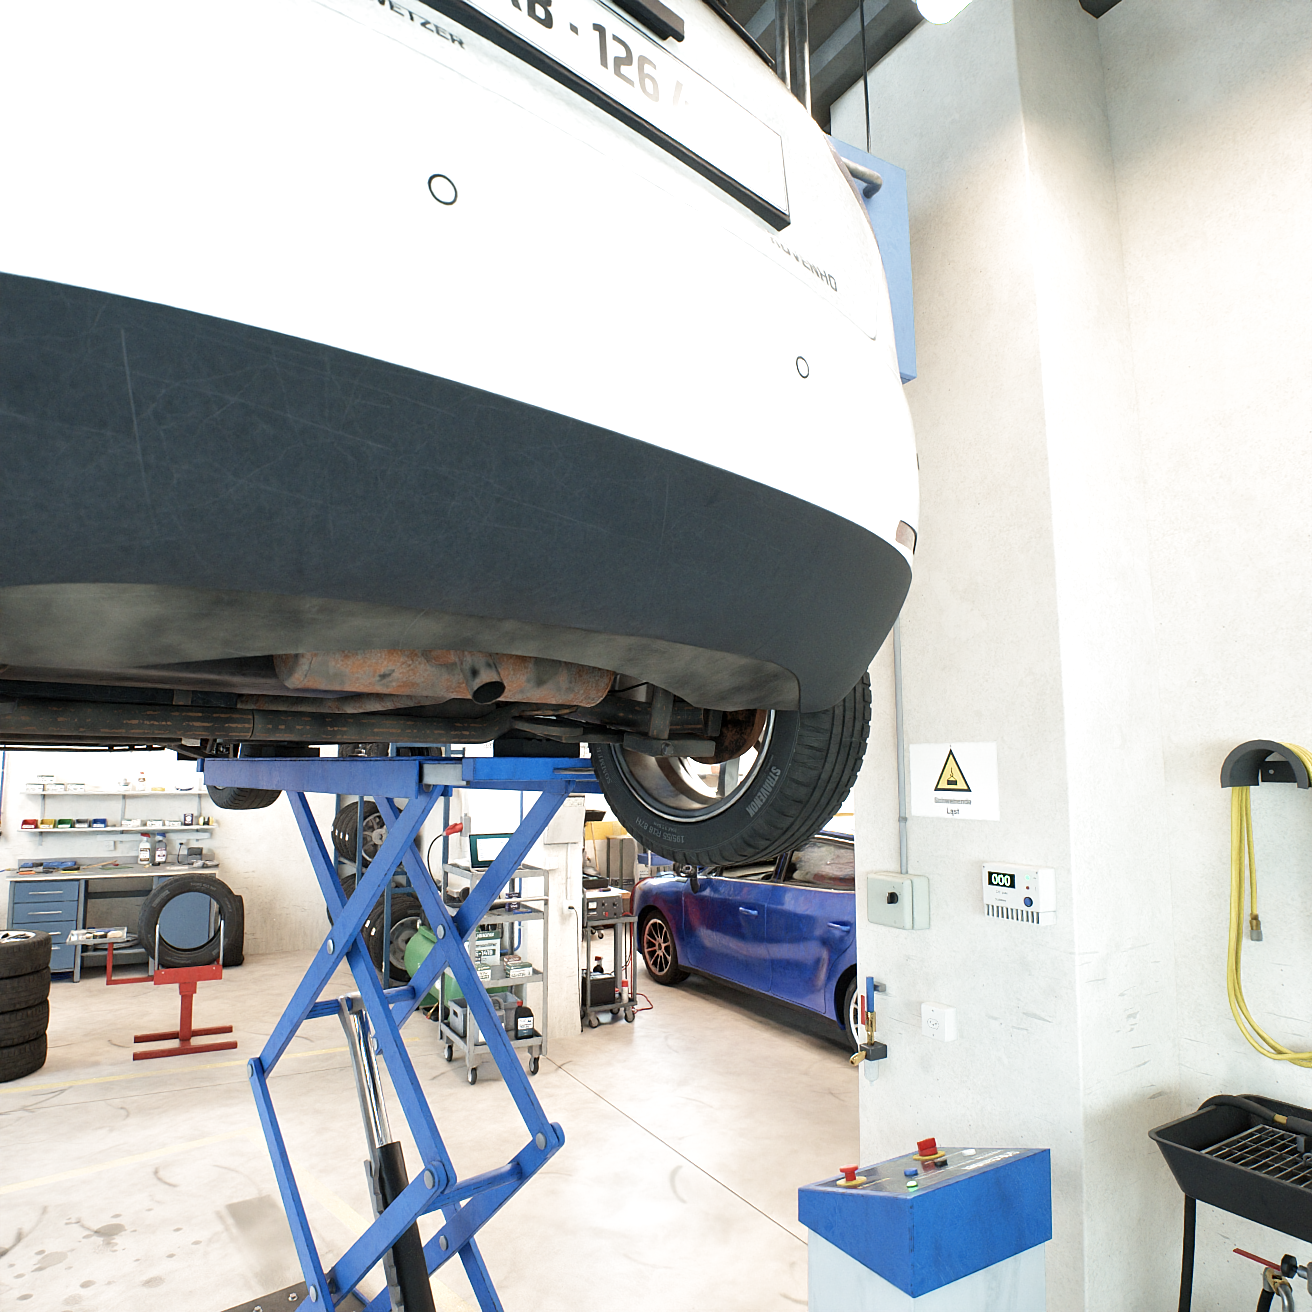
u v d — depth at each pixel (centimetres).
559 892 599.5
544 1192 370.3
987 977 219.5
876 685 260.9
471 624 82.5
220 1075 505.1
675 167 89.8
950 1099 226.6
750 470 89.6
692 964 691.7
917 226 256.8
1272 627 202.8
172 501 59.3
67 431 54.1
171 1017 619.5
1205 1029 209.5
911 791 245.9
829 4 253.8
